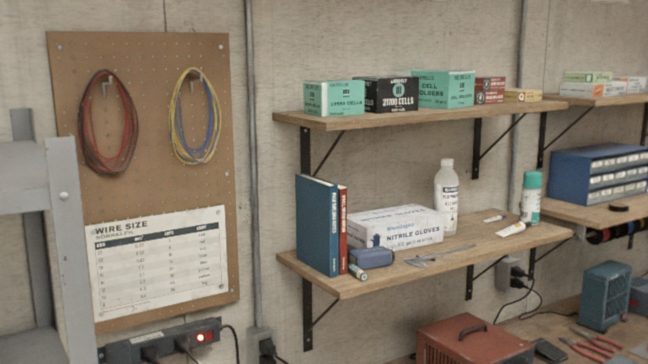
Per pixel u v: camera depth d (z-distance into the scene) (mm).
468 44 1685
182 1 1229
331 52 1446
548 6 1835
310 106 1323
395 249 1473
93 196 1184
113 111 1173
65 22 1119
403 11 1539
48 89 1126
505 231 1600
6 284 1151
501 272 1920
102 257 1215
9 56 1080
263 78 1362
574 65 1957
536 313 2041
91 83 1123
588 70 2002
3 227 1129
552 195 1973
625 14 2053
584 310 1931
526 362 1529
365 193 1587
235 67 1320
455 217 1587
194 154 1281
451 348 1545
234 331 1416
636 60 2141
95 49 1134
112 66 1156
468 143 1761
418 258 1414
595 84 1717
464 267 1856
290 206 1467
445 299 1837
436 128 1680
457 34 1655
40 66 1111
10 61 1083
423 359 1647
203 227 1323
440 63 1642
